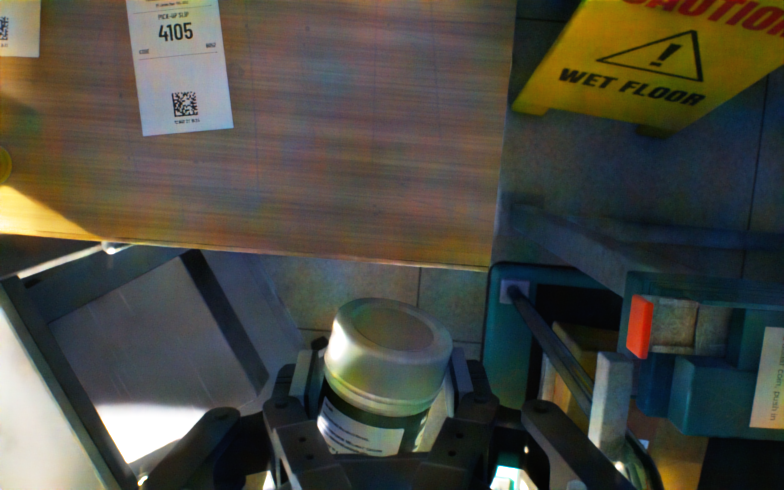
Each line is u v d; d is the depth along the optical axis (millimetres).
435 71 457
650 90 1103
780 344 477
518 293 1104
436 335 263
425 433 1387
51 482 477
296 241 472
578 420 1037
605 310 1187
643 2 852
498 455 228
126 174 467
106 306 1030
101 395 1047
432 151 464
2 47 455
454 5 452
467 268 474
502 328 1194
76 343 1037
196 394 1046
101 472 480
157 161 466
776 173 1318
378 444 255
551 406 226
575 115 1307
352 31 454
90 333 1035
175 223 471
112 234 472
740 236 1169
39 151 465
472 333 1361
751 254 1338
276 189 468
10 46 455
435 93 459
